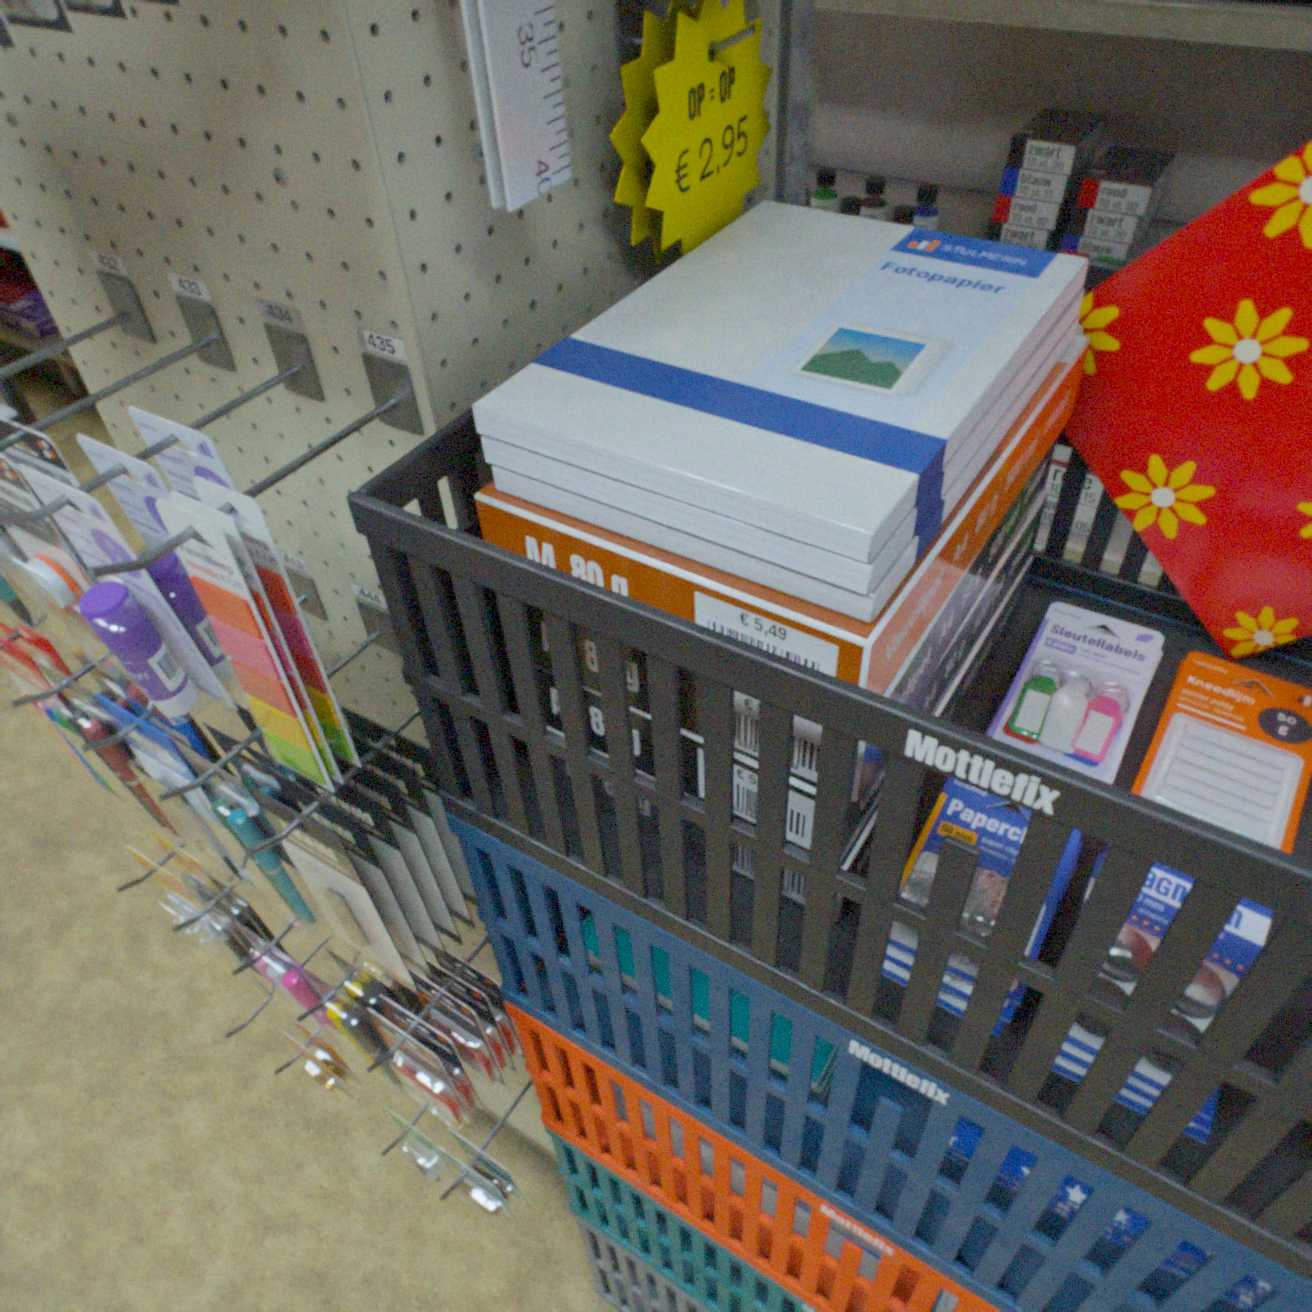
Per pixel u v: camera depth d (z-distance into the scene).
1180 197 1.536
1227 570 0.650
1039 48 1.518
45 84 0.536
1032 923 0.381
